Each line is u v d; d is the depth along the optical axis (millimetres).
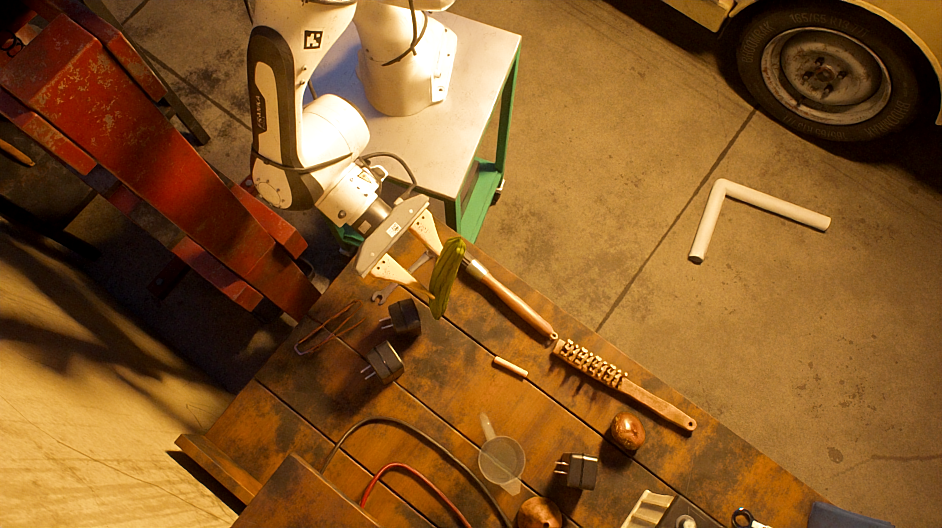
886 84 1800
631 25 2279
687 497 1066
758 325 2001
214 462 996
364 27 1056
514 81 1463
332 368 1123
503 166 1884
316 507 637
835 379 1957
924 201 2104
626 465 1079
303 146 845
